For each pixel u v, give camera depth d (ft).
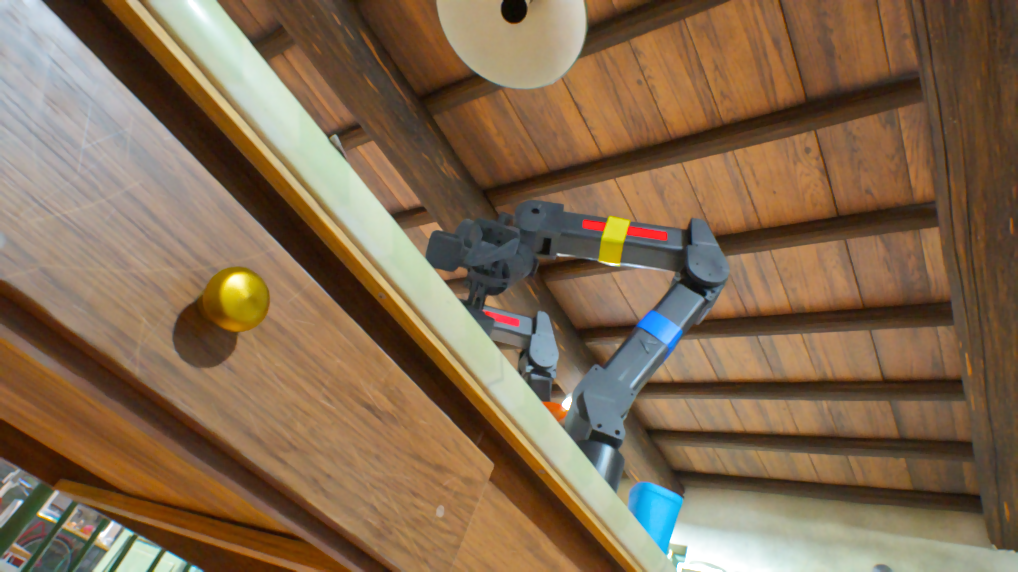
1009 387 7.159
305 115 1.154
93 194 0.924
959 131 5.253
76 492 2.660
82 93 0.927
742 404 10.665
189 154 1.048
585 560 2.031
